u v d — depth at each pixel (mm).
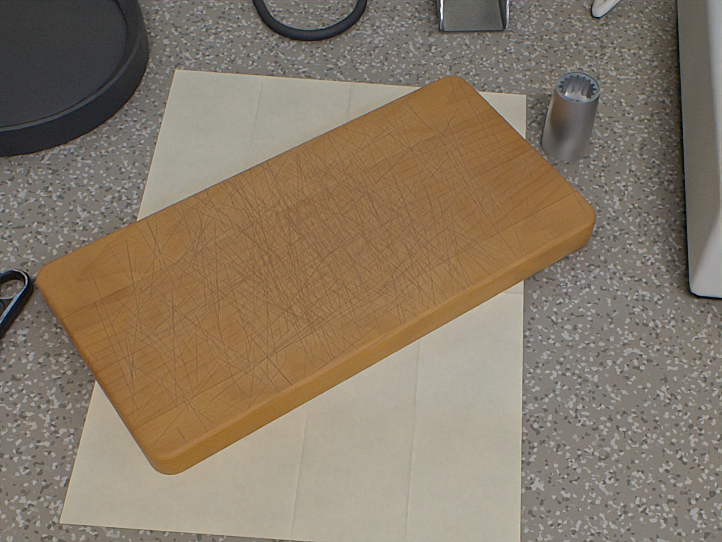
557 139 604
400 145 589
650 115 640
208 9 673
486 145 591
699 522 503
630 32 677
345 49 659
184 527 491
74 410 521
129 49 624
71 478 502
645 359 549
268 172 575
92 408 521
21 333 543
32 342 540
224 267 541
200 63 648
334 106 633
